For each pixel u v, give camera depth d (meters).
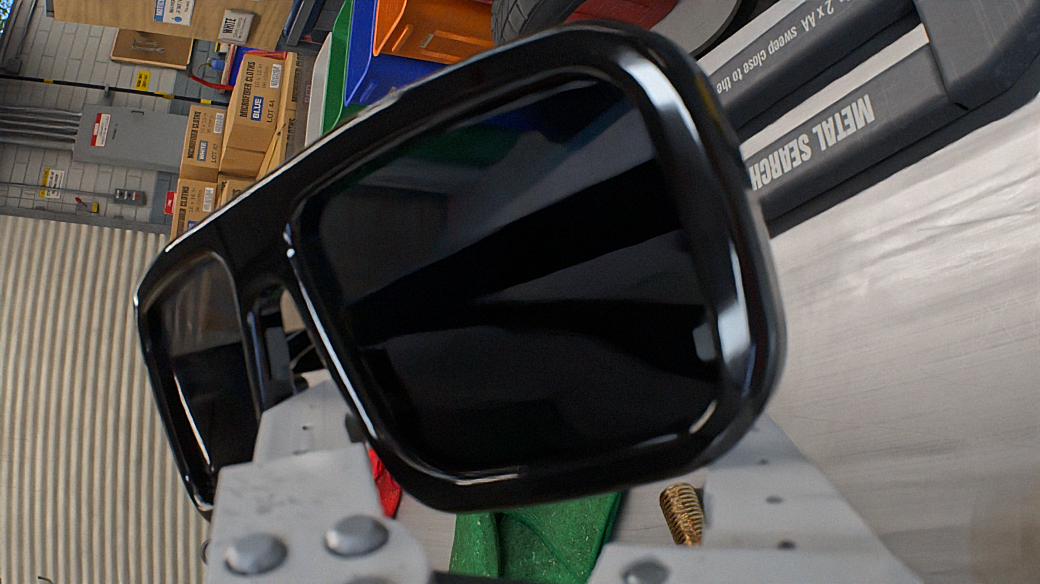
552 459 0.104
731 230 0.090
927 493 0.246
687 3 1.815
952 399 0.242
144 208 4.502
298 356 0.157
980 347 0.234
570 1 1.210
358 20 2.370
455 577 0.074
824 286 0.305
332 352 0.119
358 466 0.082
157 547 4.002
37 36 4.350
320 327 0.120
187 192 3.362
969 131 0.243
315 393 0.135
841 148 0.278
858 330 0.286
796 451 0.096
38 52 4.336
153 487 4.096
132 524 3.967
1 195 4.048
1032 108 0.218
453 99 0.102
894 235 0.274
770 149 0.314
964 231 0.244
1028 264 0.218
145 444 4.130
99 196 4.373
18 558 3.572
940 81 0.236
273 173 0.120
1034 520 0.203
